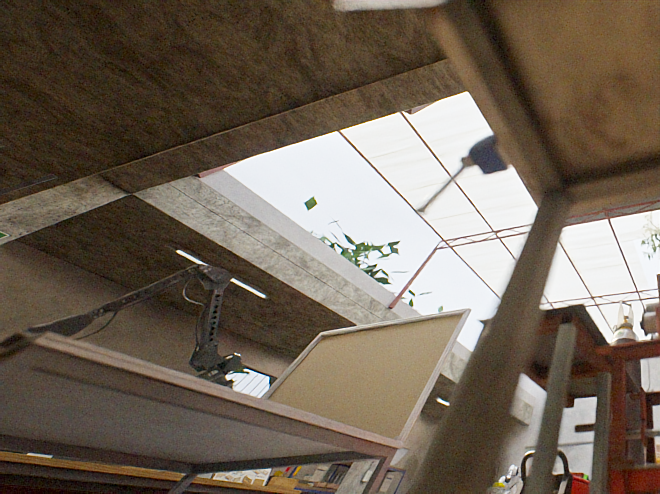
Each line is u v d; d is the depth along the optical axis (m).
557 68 0.424
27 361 0.713
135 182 2.685
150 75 2.315
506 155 0.571
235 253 3.336
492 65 0.383
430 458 0.217
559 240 0.450
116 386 0.814
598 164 0.531
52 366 0.739
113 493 2.027
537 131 0.458
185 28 2.112
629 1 0.374
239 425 1.193
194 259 3.659
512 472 4.503
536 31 0.394
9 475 1.731
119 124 2.572
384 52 2.230
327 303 4.088
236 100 2.450
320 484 4.029
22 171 2.870
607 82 0.438
